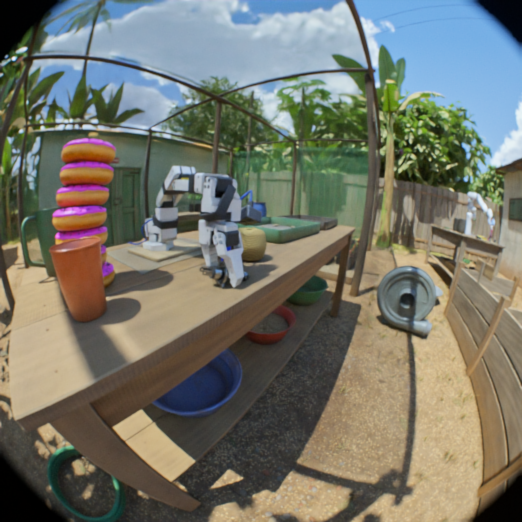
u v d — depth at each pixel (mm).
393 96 3057
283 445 587
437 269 3055
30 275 264
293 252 594
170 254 469
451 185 6548
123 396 169
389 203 4386
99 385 119
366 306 1760
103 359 143
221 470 455
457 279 1375
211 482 397
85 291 181
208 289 326
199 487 365
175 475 300
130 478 130
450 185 6594
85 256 175
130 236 3042
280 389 892
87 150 194
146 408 506
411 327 1250
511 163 2007
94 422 114
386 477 363
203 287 332
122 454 134
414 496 219
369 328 1414
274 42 1098
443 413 569
